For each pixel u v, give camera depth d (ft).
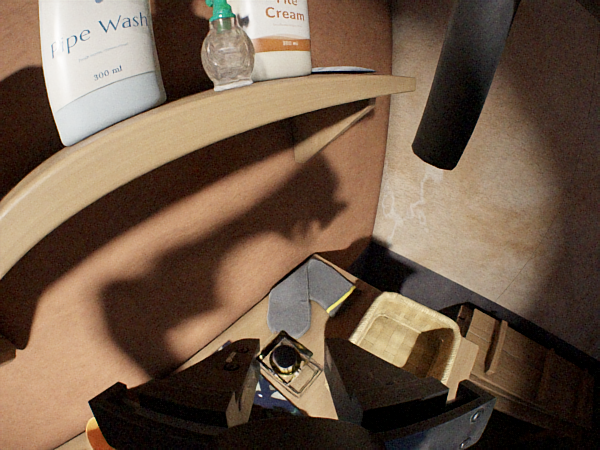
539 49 0.544
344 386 0.249
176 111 0.223
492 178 1.470
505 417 1.517
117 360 0.759
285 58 0.466
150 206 0.710
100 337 0.668
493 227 1.647
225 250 1.080
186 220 0.851
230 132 0.290
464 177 1.677
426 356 1.013
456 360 0.949
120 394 0.172
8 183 0.262
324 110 0.871
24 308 0.355
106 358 0.706
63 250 0.489
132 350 0.822
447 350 0.908
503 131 1.205
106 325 0.686
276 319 1.322
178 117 0.227
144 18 0.230
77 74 0.187
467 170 1.624
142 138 0.205
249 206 1.088
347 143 1.534
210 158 0.824
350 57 1.164
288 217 1.363
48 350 0.442
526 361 1.243
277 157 1.093
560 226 1.040
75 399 0.540
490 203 1.581
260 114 0.313
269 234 1.292
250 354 0.354
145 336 0.865
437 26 1.096
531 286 1.461
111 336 0.714
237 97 0.272
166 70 0.547
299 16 0.420
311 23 0.845
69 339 0.539
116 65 0.234
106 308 0.673
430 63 1.352
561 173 0.894
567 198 0.907
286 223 1.372
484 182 1.546
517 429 1.170
